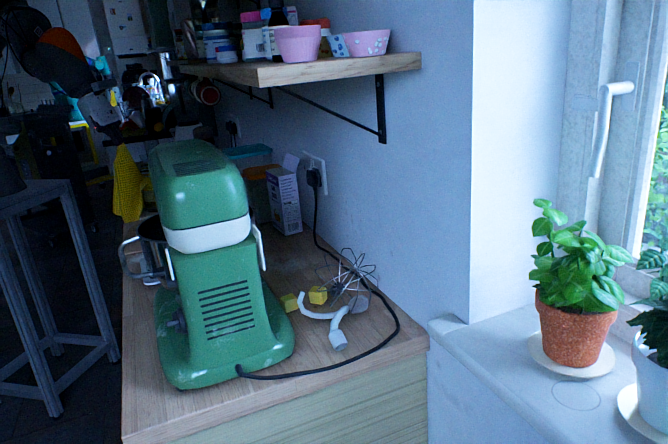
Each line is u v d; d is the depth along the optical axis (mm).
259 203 1390
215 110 2536
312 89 1113
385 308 912
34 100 5963
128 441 661
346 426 824
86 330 2667
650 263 442
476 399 733
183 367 722
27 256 2234
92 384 2212
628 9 573
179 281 673
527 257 715
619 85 575
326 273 1072
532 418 538
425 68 675
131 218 1601
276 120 1459
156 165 745
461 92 612
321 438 810
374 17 777
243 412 721
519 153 650
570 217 682
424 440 912
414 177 766
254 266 706
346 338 830
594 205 660
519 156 651
